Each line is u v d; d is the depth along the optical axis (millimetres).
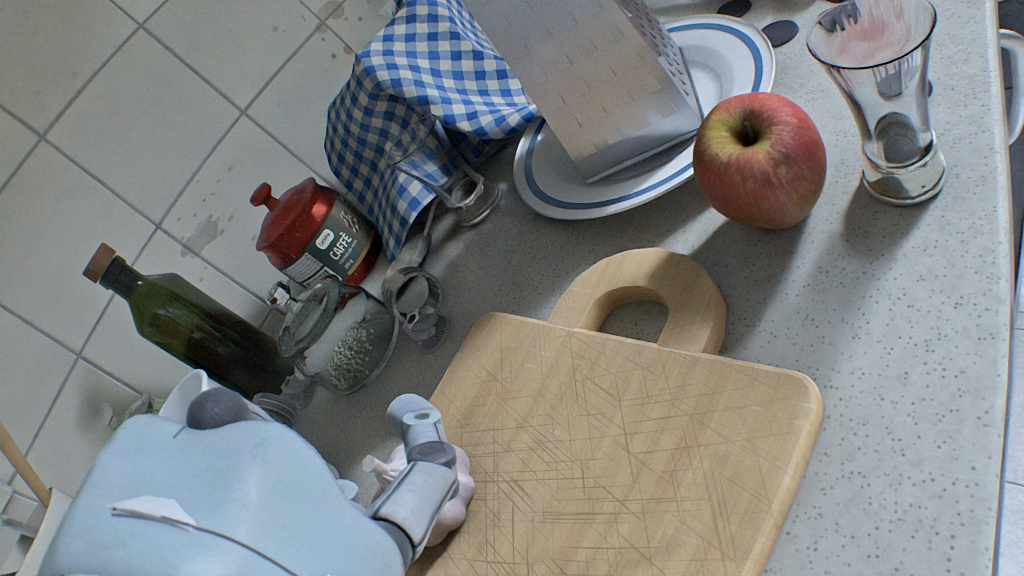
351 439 363
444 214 463
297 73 575
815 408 167
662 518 181
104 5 425
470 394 287
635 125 297
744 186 201
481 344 305
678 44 356
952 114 195
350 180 531
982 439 132
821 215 223
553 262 331
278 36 555
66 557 75
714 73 323
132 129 462
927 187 182
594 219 329
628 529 187
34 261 407
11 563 347
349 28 612
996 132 177
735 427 183
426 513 135
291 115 575
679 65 316
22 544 358
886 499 144
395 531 123
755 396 184
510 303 336
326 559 94
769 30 316
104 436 454
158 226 489
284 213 453
